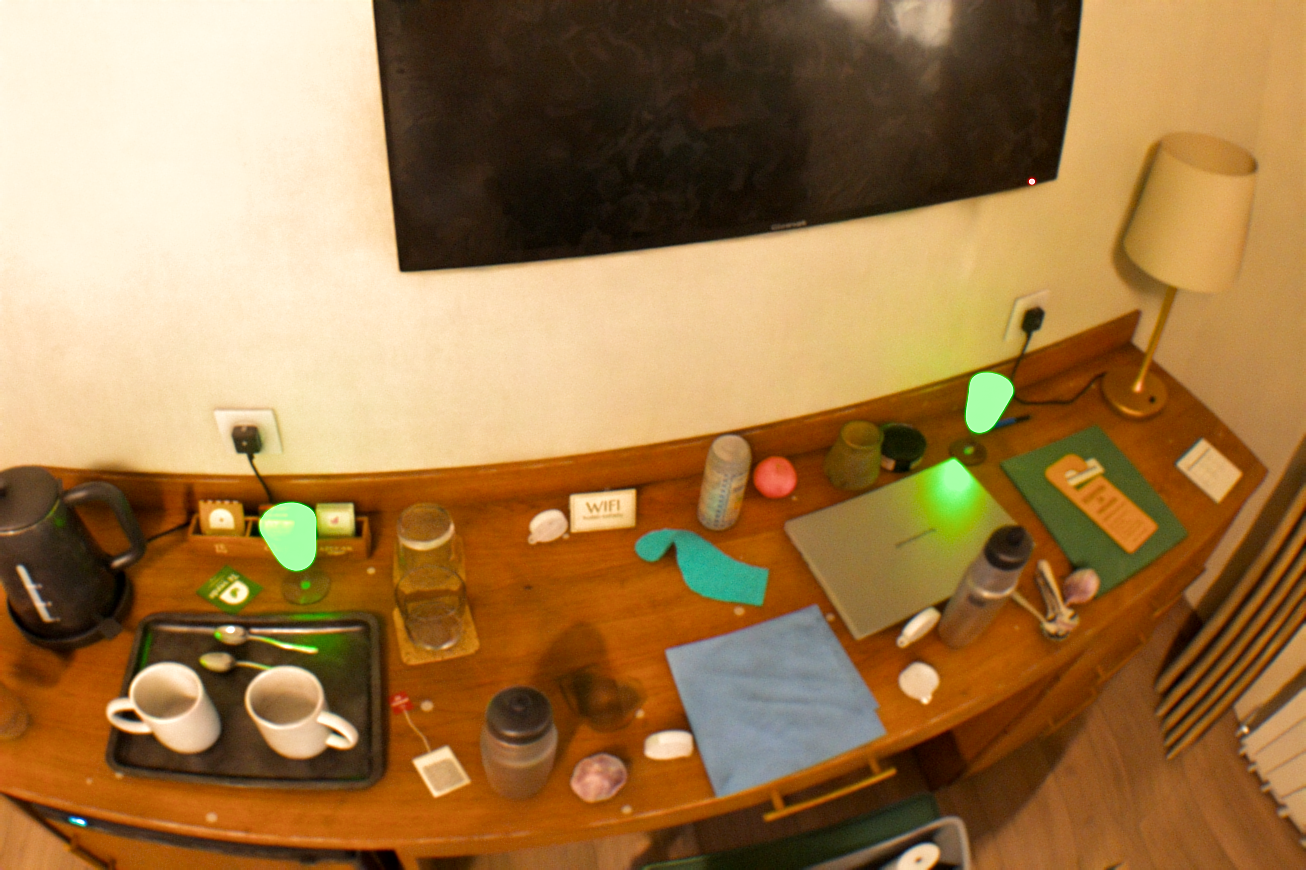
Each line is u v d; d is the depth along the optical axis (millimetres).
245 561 887
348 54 820
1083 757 532
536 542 899
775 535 840
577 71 766
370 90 832
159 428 955
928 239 910
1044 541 671
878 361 963
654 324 924
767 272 910
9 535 684
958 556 697
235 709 649
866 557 747
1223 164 766
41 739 566
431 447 969
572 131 783
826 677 600
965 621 562
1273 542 405
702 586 779
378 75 827
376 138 847
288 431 957
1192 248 702
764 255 903
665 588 791
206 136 841
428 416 954
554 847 864
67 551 729
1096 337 971
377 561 886
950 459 870
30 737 565
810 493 900
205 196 861
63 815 544
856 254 910
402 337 918
